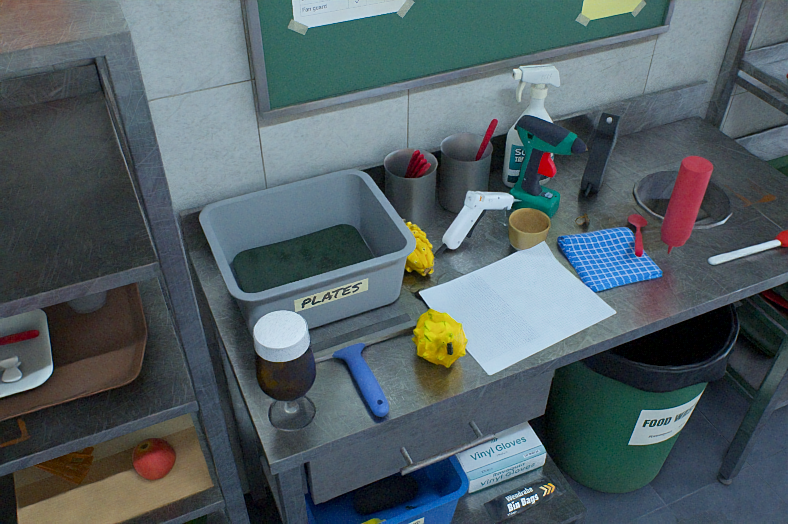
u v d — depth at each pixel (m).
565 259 1.433
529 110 1.502
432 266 1.377
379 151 1.508
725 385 2.329
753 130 1.996
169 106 1.261
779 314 1.854
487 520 1.777
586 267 1.405
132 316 1.166
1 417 1.021
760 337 2.170
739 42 1.713
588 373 1.773
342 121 1.426
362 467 1.210
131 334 1.139
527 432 1.886
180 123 1.288
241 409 1.736
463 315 1.318
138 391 1.064
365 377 1.182
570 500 1.818
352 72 1.352
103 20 0.719
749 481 2.076
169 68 1.221
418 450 1.250
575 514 1.790
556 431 2.043
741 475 2.090
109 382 1.070
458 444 1.294
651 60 1.676
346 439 1.135
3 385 1.056
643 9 1.552
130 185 0.993
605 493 2.045
